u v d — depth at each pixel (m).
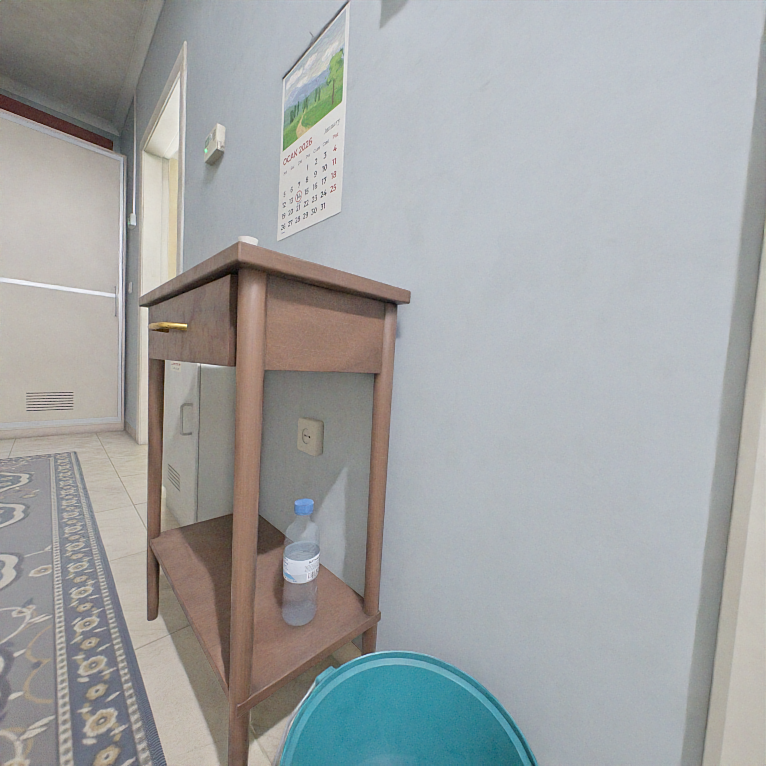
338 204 0.775
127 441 2.582
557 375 0.442
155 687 0.694
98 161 2.695
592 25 0.413
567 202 0.433
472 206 0.531
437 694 0.496
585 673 0.419
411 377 0.621
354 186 0.736
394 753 0.499
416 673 0.506
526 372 0.471
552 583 0.447
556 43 0.442
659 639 0.368
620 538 0.393
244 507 0.439
